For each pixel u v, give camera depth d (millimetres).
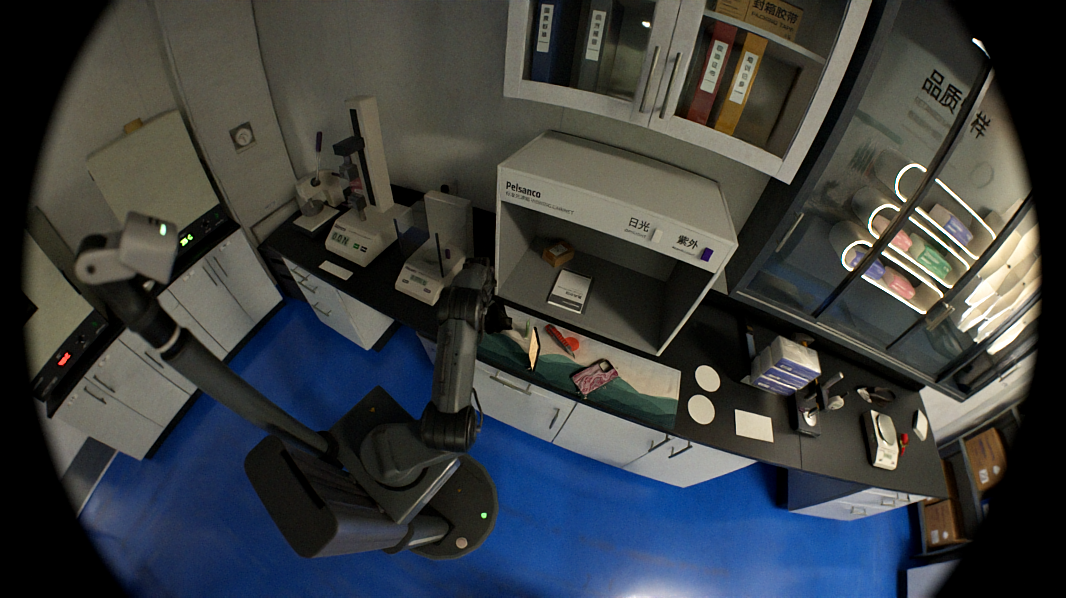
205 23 809
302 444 457
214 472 1071
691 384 986
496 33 901
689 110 652
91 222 689
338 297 1368
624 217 752
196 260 1150
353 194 1179
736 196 965
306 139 1660
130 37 512
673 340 1119
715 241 683
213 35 896
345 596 866
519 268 1272
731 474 1459
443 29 941
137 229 144
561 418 1198
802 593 859
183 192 1012
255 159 1583
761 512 1269
